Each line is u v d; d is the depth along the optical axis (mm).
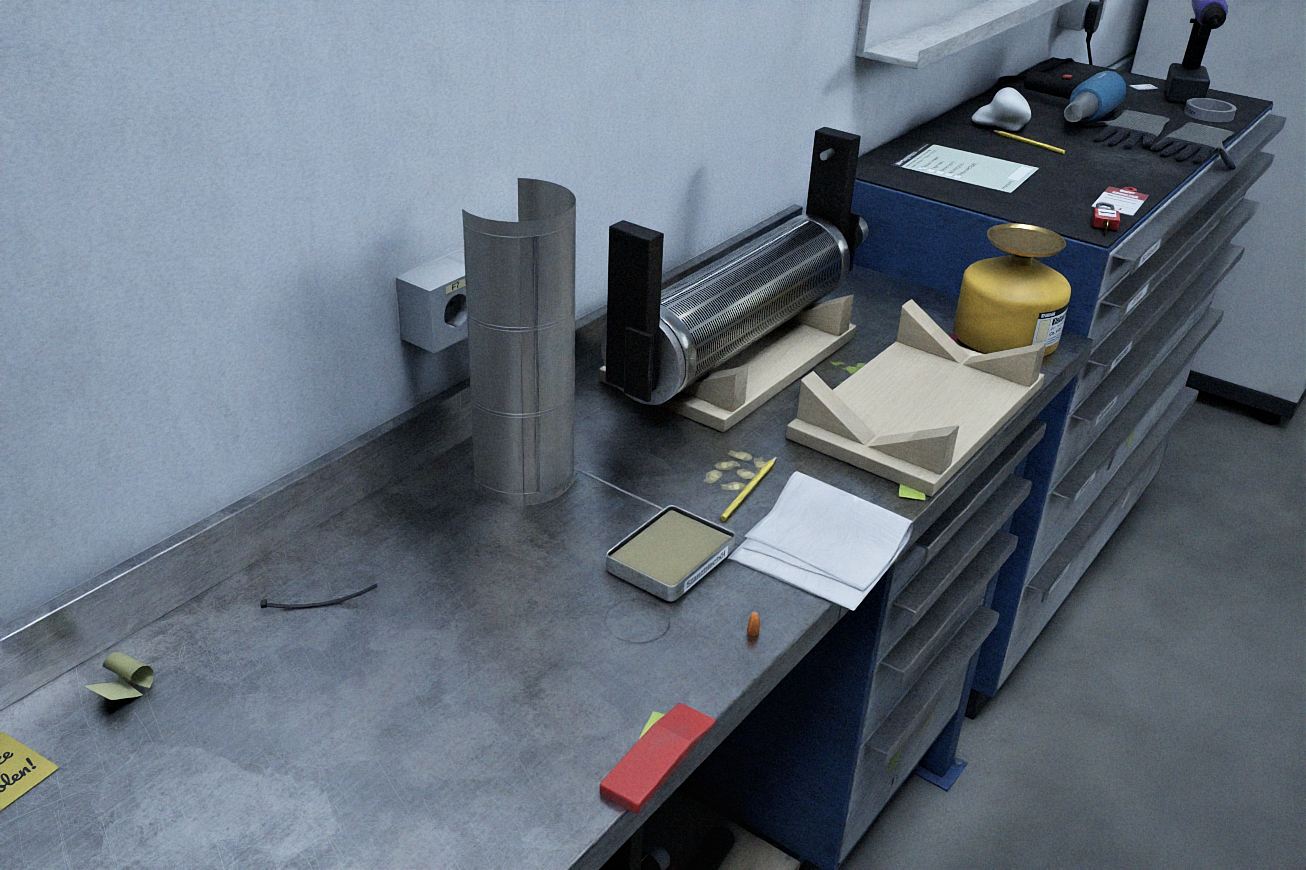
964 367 1658
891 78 2138
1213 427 3362
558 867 969
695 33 1614
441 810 1013
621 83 1524
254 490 1265
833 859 1824
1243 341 3305
